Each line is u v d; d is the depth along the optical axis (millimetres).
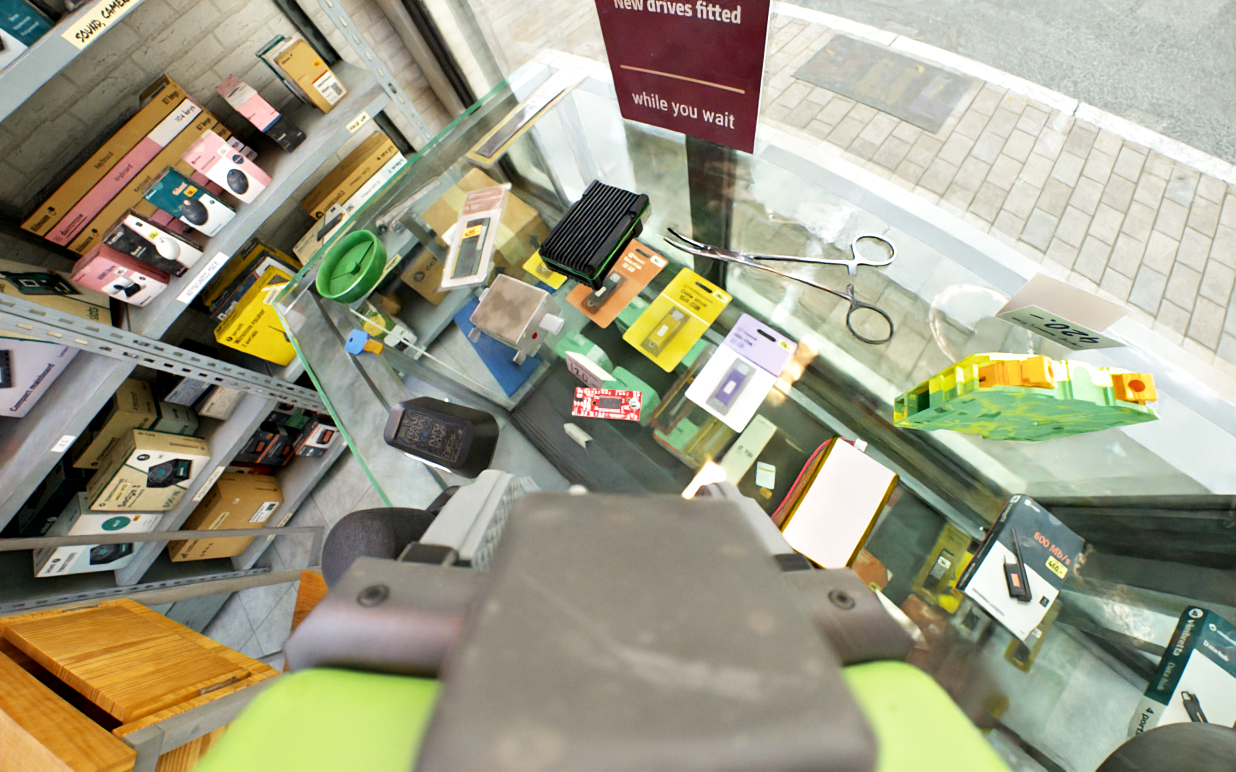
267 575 679
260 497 1145
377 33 925
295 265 1007
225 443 934
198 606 1120
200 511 1018
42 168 588
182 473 876
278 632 1186
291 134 717
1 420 668
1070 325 187
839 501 208
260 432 1135
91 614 385
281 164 732
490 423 255
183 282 661
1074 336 196
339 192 997
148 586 911
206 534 896
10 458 607
